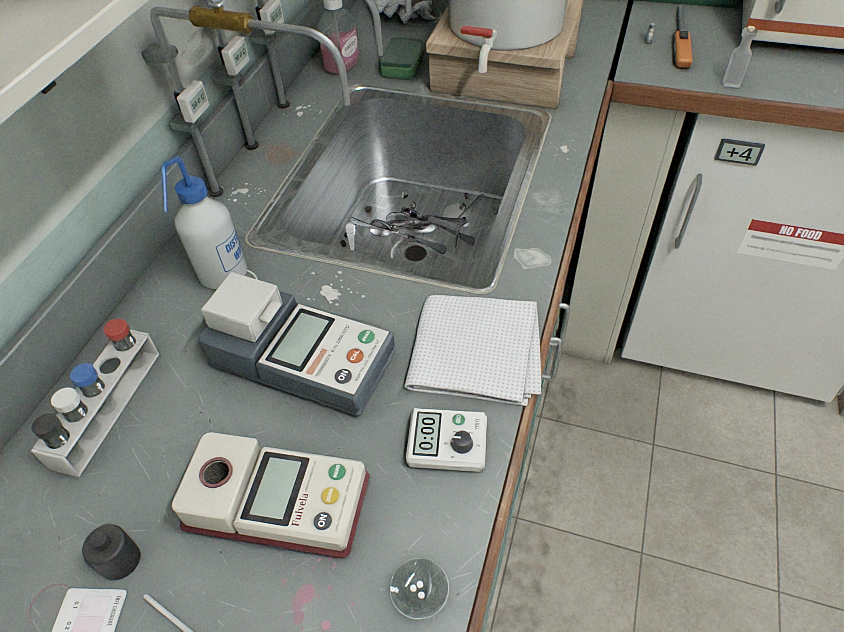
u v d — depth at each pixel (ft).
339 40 4.179
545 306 3.041
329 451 2.609
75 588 2.305
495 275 3.156
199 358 2.921
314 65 4.437
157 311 3.103
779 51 4.336
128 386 2.823
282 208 3.525
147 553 2.378
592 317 6.002
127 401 2.779
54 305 2.760
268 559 2.348
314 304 3.097
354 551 2.355
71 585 2.318
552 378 4.256
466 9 3.732
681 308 5.570
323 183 3.920
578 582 5.137
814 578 5.104
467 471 2.534
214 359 2.802
